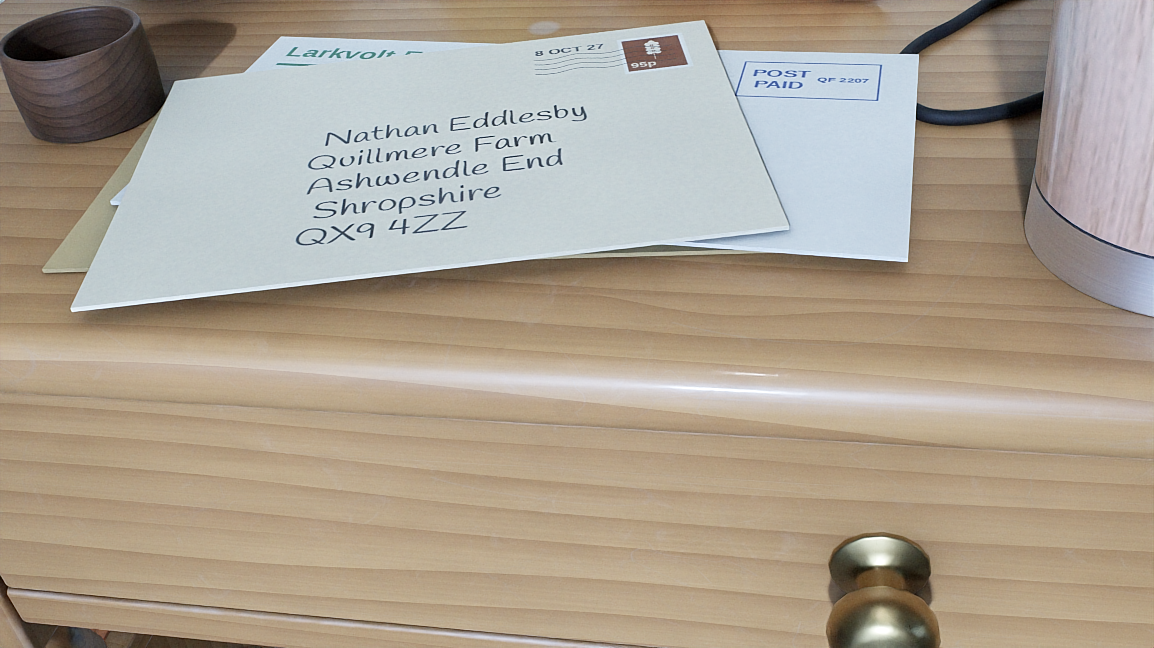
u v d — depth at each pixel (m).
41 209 0.331
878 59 0.353
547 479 0.313
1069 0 0.238
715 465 0.299
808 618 0.331
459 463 0.314
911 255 0.281
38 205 0.333
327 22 0.425
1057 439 0.245
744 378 0.253
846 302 0.268
